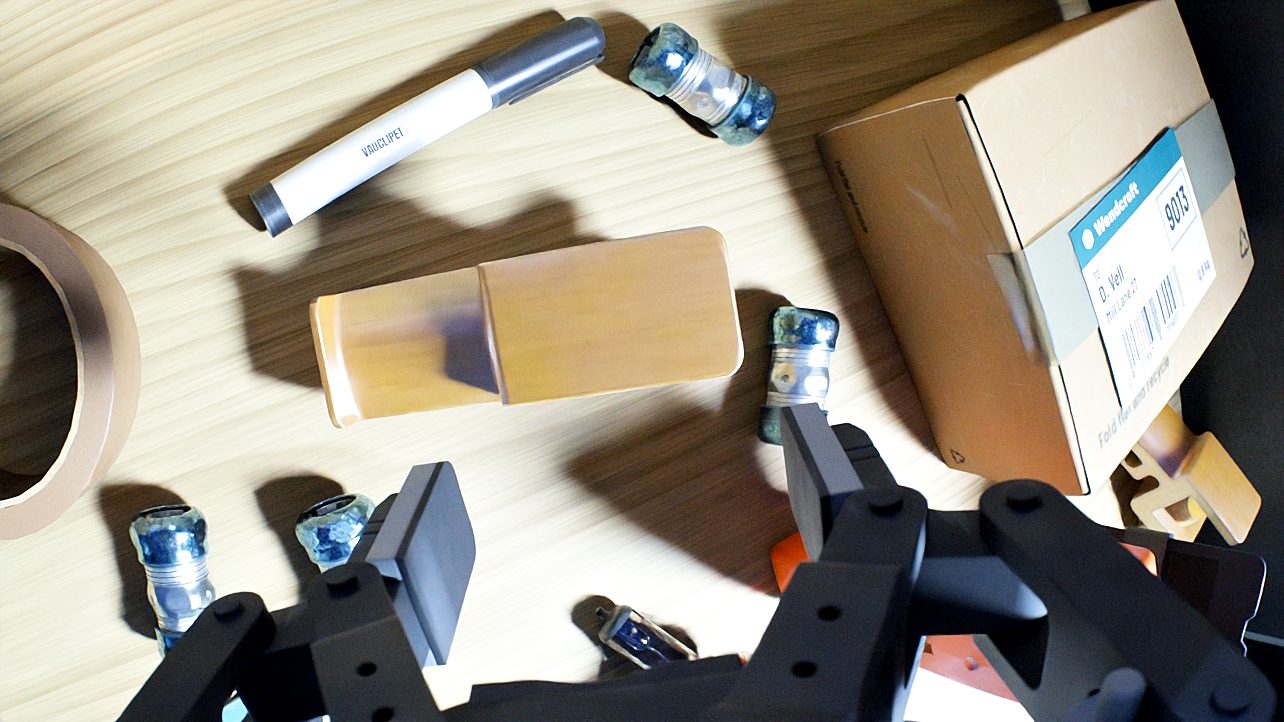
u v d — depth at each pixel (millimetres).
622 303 215
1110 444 304
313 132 253
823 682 71
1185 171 332
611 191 300
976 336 311
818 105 339
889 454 362
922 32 366
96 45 181
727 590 328
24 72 166
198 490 240
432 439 275
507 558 288
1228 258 361
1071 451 295
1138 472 424
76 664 216
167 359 235
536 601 293
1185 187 331
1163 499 416
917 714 382
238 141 242
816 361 311
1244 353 454
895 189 309
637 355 216
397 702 77
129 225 226
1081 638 77
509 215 284
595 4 294
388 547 121
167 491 235
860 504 109
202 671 91
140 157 226
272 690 104
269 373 250
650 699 81
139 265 229
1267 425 449
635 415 307
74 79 194
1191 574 323
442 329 230
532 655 293
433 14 268
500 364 220
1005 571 99
